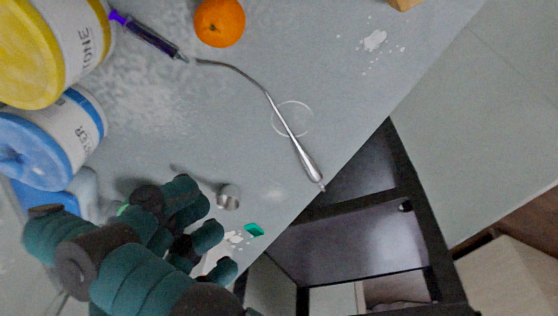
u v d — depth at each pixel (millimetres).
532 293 1508
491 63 1119
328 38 303
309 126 388
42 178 335
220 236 134
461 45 1085
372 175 1395
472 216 1869
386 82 333
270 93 358
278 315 1255
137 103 382
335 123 381
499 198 1718
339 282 1235
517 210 1794
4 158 283
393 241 972
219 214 549
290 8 284
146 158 458
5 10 186
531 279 1545
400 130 1420
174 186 107
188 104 378
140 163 468
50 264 61
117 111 394
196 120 396
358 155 1313
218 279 128
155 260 63
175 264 119
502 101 1238
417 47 298
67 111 328
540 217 1832
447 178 1628
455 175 1605
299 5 281
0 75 228
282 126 392
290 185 474
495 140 1401
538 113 1259
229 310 55
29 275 650
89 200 497
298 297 1265
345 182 1445
